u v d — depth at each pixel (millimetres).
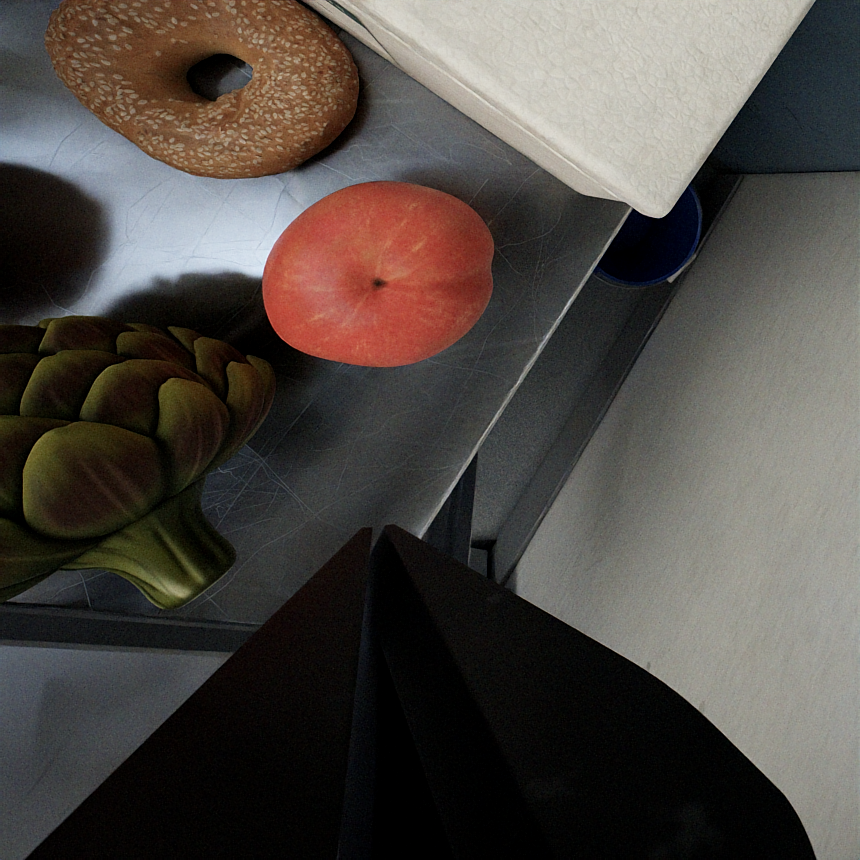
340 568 61
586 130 144
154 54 167
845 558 443
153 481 138
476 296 192
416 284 173
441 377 240
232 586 204
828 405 559
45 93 168
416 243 171
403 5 118
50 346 137
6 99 163
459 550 376
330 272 158
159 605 149
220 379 161
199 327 192
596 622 656
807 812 357
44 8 166
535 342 263
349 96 199
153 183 183
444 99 224
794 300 721
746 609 491
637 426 869
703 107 164
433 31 121
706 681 480
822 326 642
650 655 553
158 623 232
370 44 189
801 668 418
